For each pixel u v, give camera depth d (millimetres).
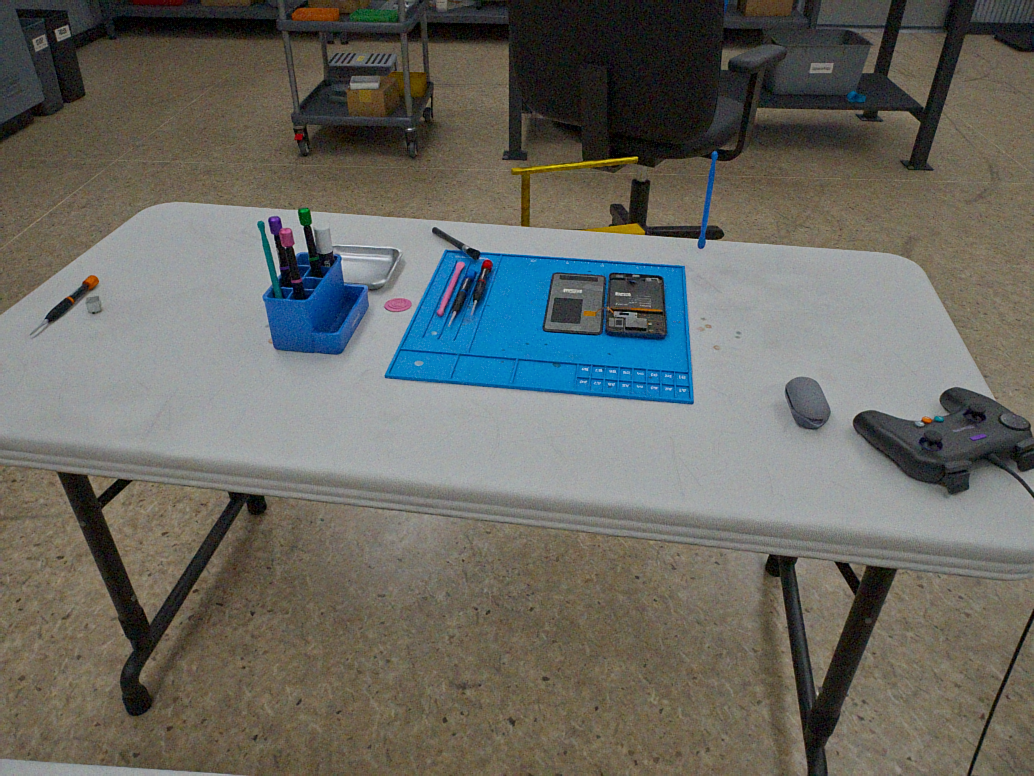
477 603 1438
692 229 2448
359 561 1516
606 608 1431
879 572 923
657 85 1819
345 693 1288
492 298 1075
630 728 1244
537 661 1340
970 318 2274
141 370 934
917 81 4319
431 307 1054
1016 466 809
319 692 1289
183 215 1292
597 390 905
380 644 1365
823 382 927
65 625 1391
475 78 4286
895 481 789
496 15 4798
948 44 2982
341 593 1453
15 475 1702
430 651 1354
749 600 1449
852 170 3220
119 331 1003
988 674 1328
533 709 1268
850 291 1105
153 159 3248
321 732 1233
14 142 3398
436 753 1208
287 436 838
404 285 1107
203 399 889
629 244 1220
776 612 1427
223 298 1073
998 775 1188
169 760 1195
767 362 960
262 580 1476
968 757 1210
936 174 3192
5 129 3443
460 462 807
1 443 842
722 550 1547
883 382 928
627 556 1532
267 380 920
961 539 728
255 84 4153
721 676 1320
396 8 3252
